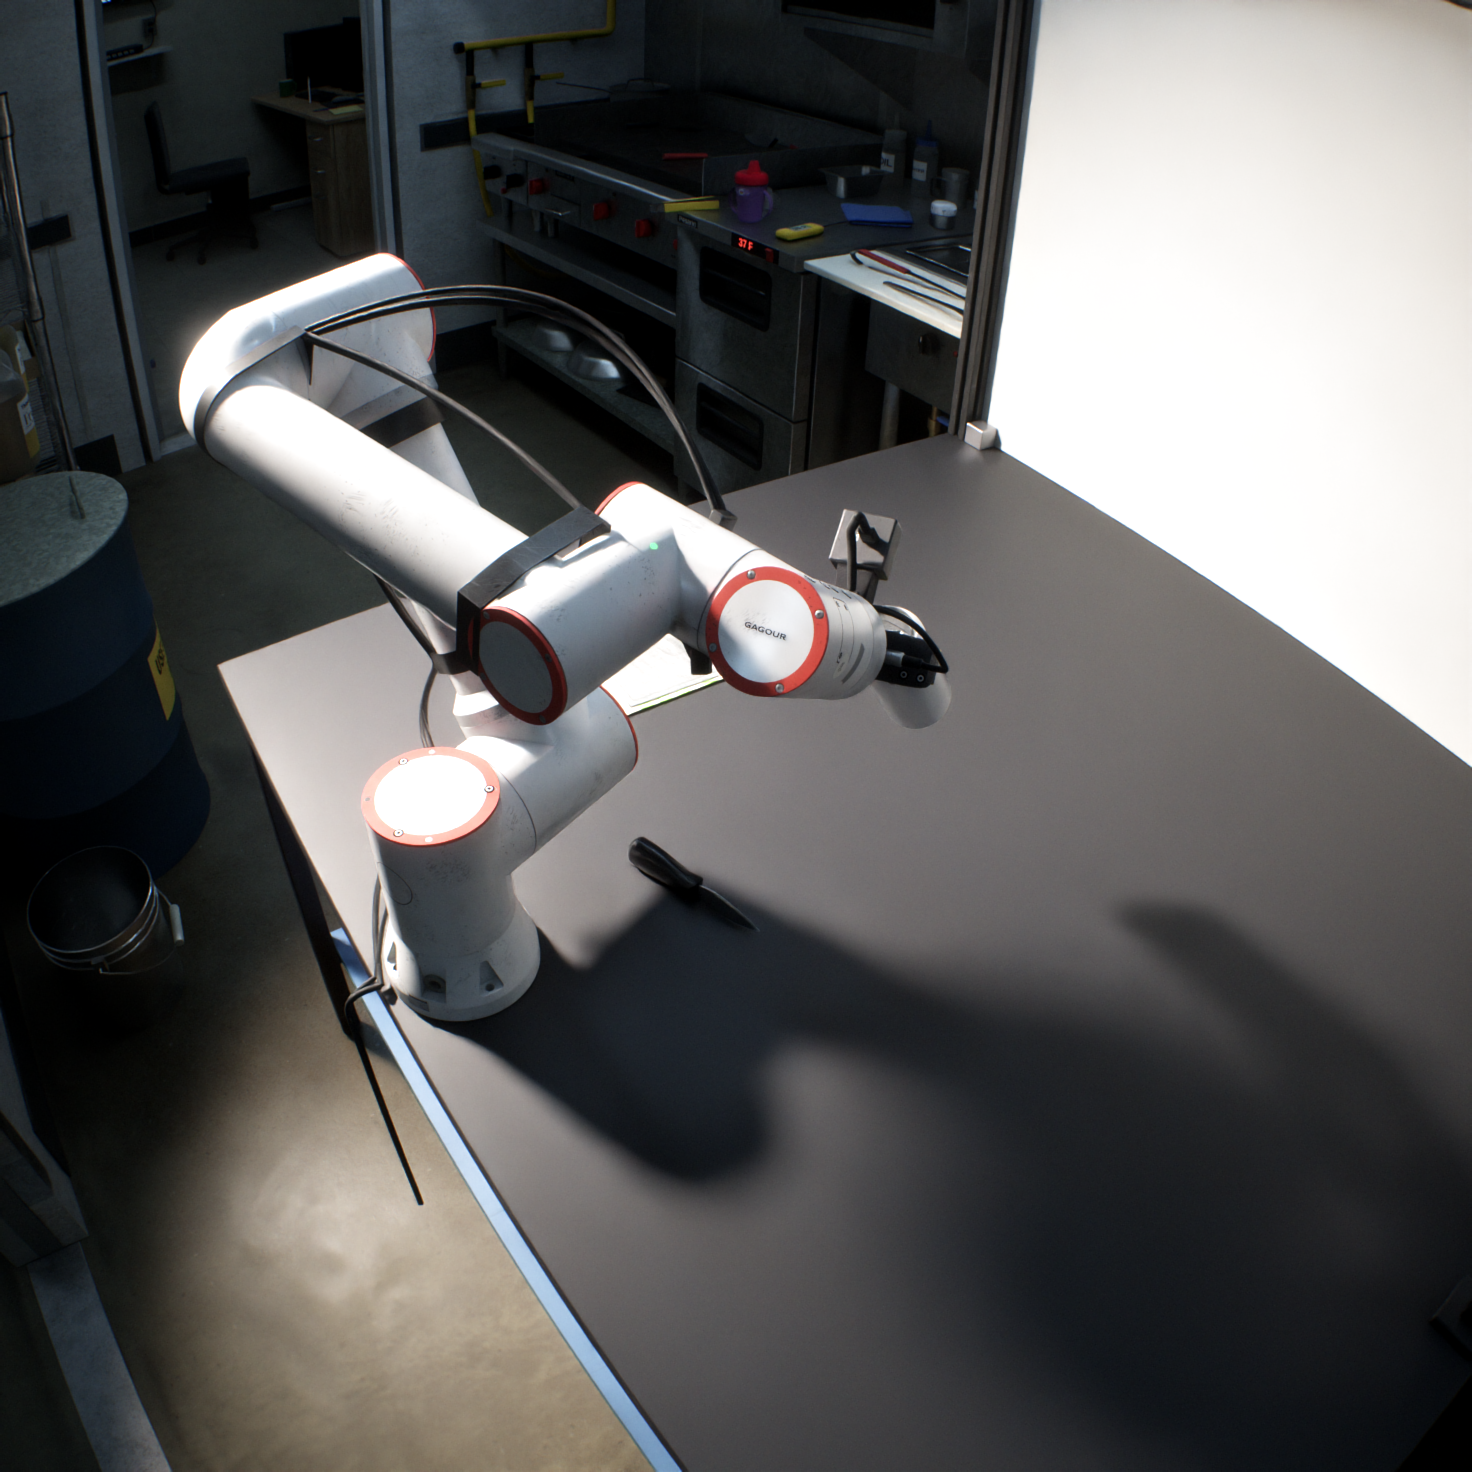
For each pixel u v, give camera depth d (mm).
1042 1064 1013
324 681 1390
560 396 3825
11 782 1867
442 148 3467
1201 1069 1006
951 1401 774
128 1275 1515
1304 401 1387
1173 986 1081
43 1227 1478
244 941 2042
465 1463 1365
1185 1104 977
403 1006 1036
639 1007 1051
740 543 747
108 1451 1287
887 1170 931
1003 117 1563
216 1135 1729
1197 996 1071
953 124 2740
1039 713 1391
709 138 3217
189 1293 1510
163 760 2073
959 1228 889
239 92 5424
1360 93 1107
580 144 3127
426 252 3675
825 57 2989
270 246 5370
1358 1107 966
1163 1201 903
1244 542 1568
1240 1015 1053
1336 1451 713
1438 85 1012
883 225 2489
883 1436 753
